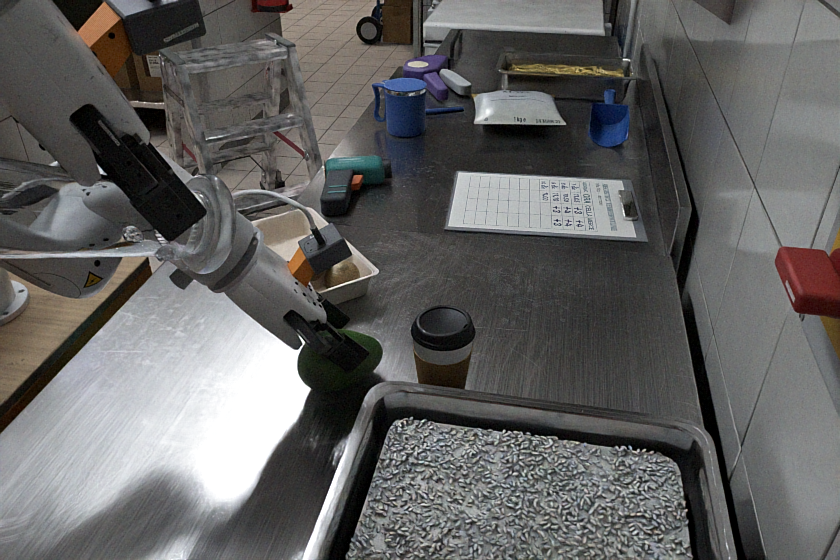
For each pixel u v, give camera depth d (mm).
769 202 715
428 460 650
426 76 1712
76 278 616
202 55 2445
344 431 744
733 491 731
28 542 631
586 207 1203
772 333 662
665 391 795
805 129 634
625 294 957
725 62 975
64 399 786
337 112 4142
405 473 644
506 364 835
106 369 828
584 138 1474
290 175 3414
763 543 631
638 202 1229
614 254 1044
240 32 3523
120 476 694
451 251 1052
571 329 891
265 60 2487
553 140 1465
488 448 670
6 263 606
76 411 770
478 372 823
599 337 878
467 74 1842
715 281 900
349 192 1213
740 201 823
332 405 777
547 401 687
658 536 589
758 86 799
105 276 637
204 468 702
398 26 5314
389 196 1250
